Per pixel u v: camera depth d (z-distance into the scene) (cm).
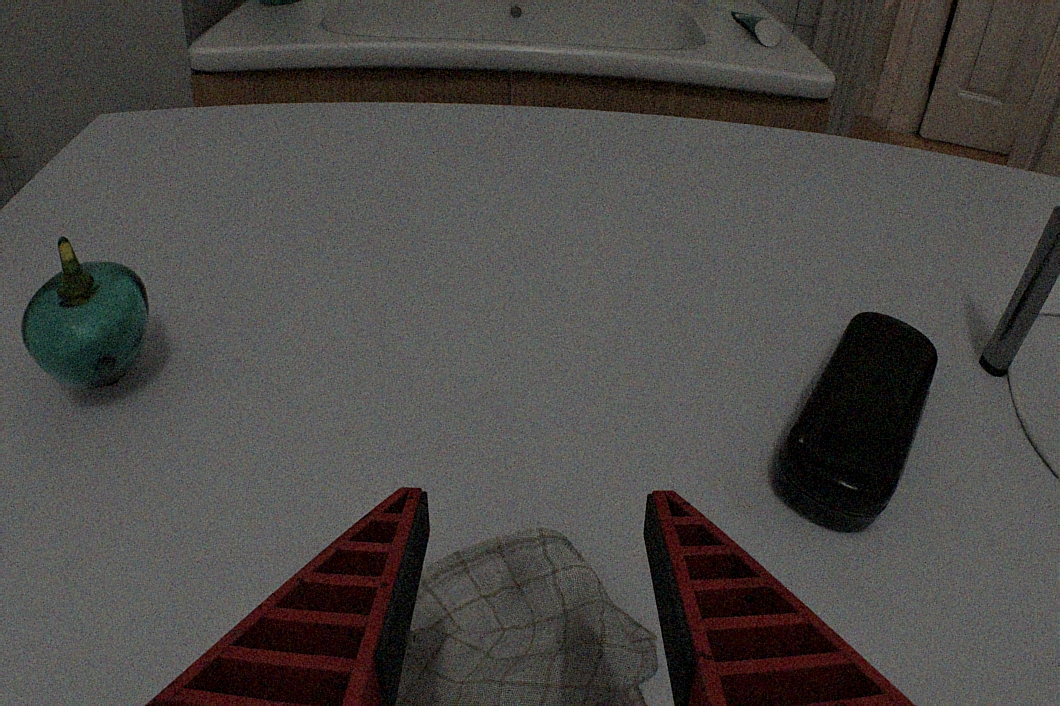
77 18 80.0
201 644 26.6
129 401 36.4
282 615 10.1
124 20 81.3
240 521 31.6
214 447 34.7
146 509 31.3
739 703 9.5
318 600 11.1
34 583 27.2
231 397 37.5
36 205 51.9
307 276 46.1
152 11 81.0
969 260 55.1
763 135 69.5
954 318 48.3
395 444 36.1
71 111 89.3
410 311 44.1
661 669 27.8
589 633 25.6
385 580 11.2
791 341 44.7
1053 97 178.0
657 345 43.4
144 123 64.3
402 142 61.9
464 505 33.6
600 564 31.6
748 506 34.6
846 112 126.5
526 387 39.9
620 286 47.6
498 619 29.0
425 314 44.0
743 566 11.8
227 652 9.2
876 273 51.8
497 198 55.2
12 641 24.9
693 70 76.3
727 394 40.6
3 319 40.6
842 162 66.8
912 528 33.9
